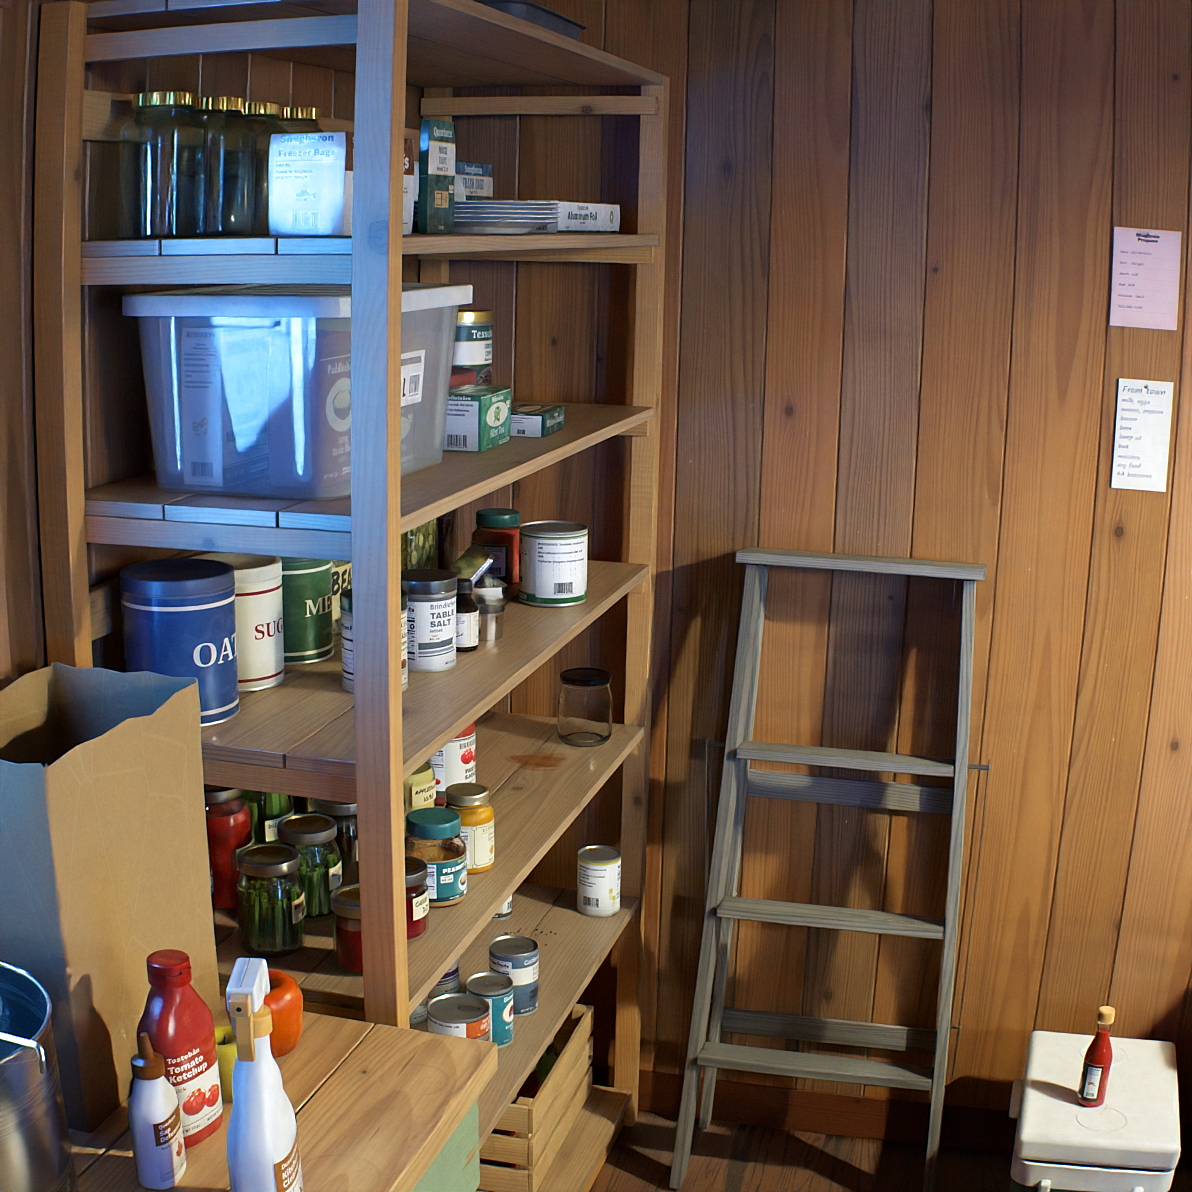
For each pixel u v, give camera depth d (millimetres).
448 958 1951
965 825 2853
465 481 1931
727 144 2681
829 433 2754
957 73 2560
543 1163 2706
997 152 2575
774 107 2647
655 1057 3112
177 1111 1395
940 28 2548
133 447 1949
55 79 1629
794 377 2747
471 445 2166
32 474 1741
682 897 3017
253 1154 1273
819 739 2883
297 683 2053
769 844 2951
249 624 1990
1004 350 2650
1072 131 2536
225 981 1878
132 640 1844
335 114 2400
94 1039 1475
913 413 2711
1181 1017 2836
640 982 3028
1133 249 2554
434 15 1735
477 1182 1741
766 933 2993
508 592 2580
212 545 1746
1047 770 2794
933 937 2690
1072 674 2745
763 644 2868
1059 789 2796
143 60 1850
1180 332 2570
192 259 1676
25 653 1757
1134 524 2661
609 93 2708
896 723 2842
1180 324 2566
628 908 2911
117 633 1951
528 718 2912
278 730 1862
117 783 1501
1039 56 2519
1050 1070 2668
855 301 2691
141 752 1544
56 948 1420
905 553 2769
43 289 1688
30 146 1653
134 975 1549
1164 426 2608
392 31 1531
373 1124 1525
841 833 2912
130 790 1527
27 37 1613
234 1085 1294
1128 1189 2433
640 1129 3077
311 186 1693
